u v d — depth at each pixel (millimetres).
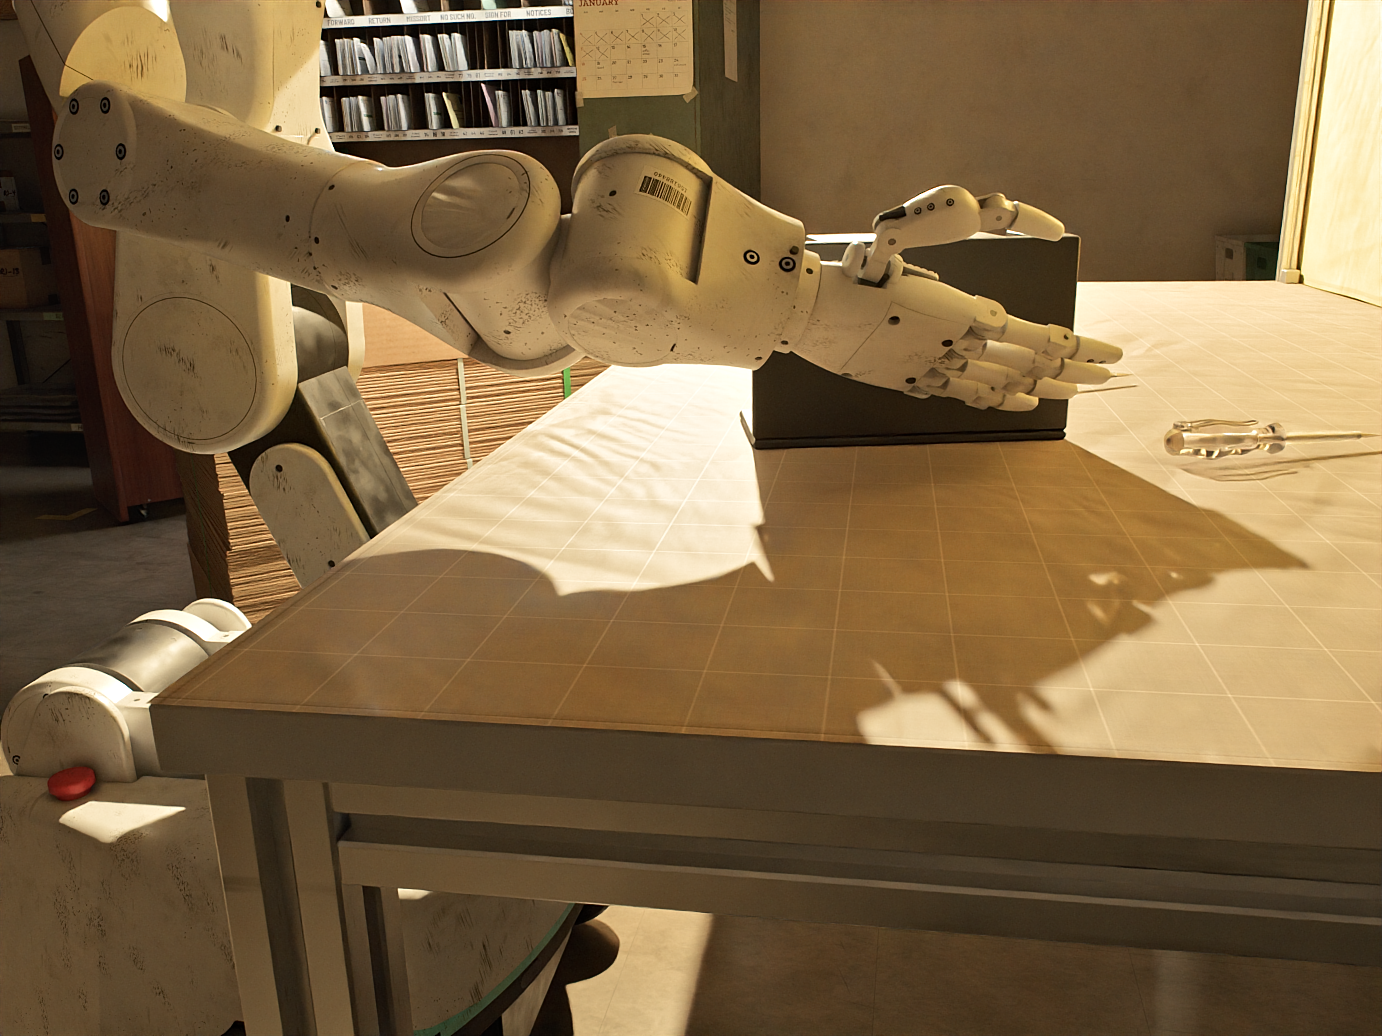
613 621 457
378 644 440
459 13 3582
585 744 372
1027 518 577
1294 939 363
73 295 3237
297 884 419
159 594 2761
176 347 1020
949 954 1445
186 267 997
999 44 3548
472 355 645
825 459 702
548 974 1307
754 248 578
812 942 1473
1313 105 1552
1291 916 362
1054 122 3582
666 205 567
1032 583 488
